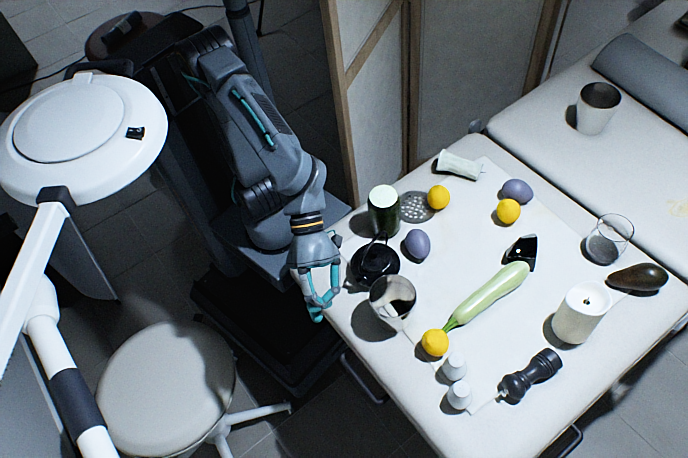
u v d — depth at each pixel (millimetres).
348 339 1219
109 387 1361
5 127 730
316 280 1291
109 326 2050
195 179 1403
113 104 723
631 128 1477
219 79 952
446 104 1909
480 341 1172
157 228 2291
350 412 1800
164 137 737
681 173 1380
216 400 1330
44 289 732
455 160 1400
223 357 1392
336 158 2433
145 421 1306
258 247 1471
